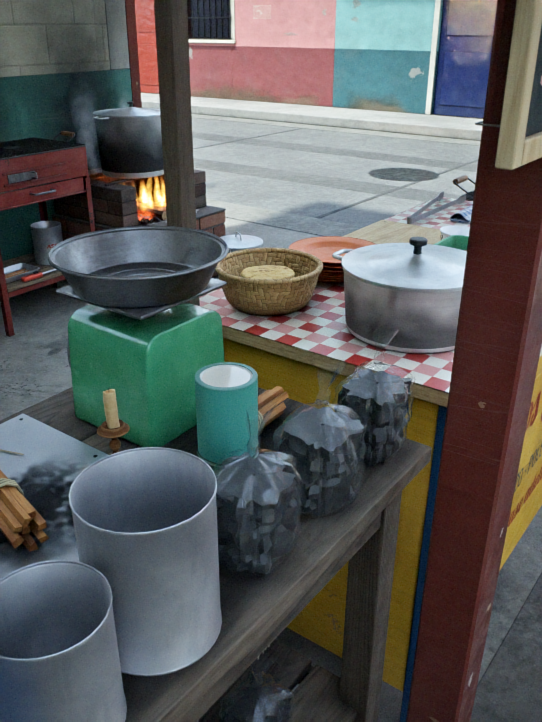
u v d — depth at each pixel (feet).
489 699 5.330
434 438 4.022
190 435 3.758
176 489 2.589
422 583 4.444
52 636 2.307
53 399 4.117
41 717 1.946
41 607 2.243
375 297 4.126
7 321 11.380
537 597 6.284
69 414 3.959
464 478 2.914
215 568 2.400
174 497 2.608
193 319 3.591
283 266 5.013
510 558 6.746
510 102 1.733
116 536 2.117
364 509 3.191
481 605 3.162
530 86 1.734
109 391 2.876
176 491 2.593
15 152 10.970
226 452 3.084
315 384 4.414
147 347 3.377
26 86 12.535
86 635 2.311
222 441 3.060
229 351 4.769
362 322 4.283
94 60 13.536
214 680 2.437
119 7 13.678
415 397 3.927
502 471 2.807
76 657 1.907
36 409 4.010
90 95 13.677
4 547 2.946
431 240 6.353
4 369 10.413
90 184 12.618
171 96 3.899
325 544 2.976
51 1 12.483
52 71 12.874
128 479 2.558
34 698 1.912
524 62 1.682
